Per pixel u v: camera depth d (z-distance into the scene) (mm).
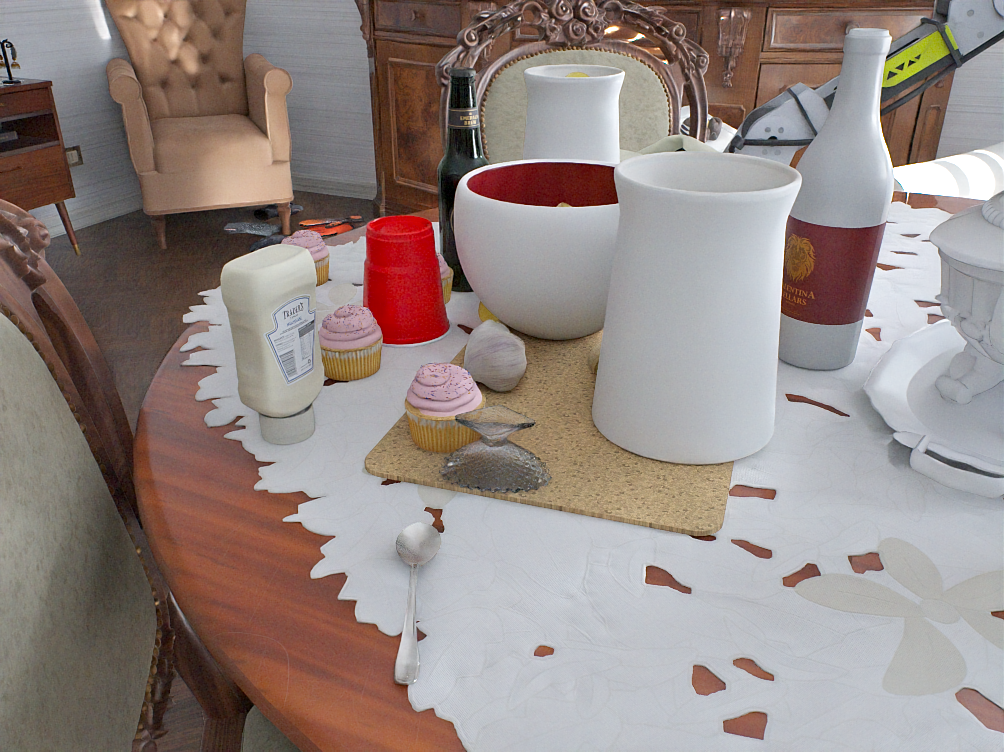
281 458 667
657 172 677
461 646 490
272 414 663
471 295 974
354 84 4108
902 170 2261
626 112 1726
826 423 715
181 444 688
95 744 579
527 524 592
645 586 535
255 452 675
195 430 708
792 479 641
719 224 580
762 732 439
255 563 557
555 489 622
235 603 523
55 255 3542
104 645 631
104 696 610
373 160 4231
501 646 490
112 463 788
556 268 755
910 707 452
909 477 644
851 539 577
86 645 606
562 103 1103
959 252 651
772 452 675
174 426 714
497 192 899
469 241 791
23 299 696
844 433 701
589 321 804
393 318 842
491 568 550
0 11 3386
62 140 3355
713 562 556
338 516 600
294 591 533
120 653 651
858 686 464
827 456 670
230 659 490
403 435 690
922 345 821
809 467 656
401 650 481
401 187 3778
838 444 686
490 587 534
